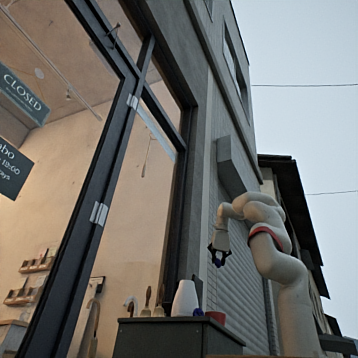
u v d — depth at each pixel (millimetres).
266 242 945
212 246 1565
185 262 1871
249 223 3964
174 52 2496
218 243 1535
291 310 856
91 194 1294
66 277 1086
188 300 1227
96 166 1364
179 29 2764
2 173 965
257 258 945
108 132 1508
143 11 2205
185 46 2832
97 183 1345
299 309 851
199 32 3331
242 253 3472
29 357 919
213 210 2587
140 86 1912
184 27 2933
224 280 2672
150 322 1190
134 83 1883
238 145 4317
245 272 3424
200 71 3162
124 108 1704
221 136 3451
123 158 1550
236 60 6065
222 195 3244
